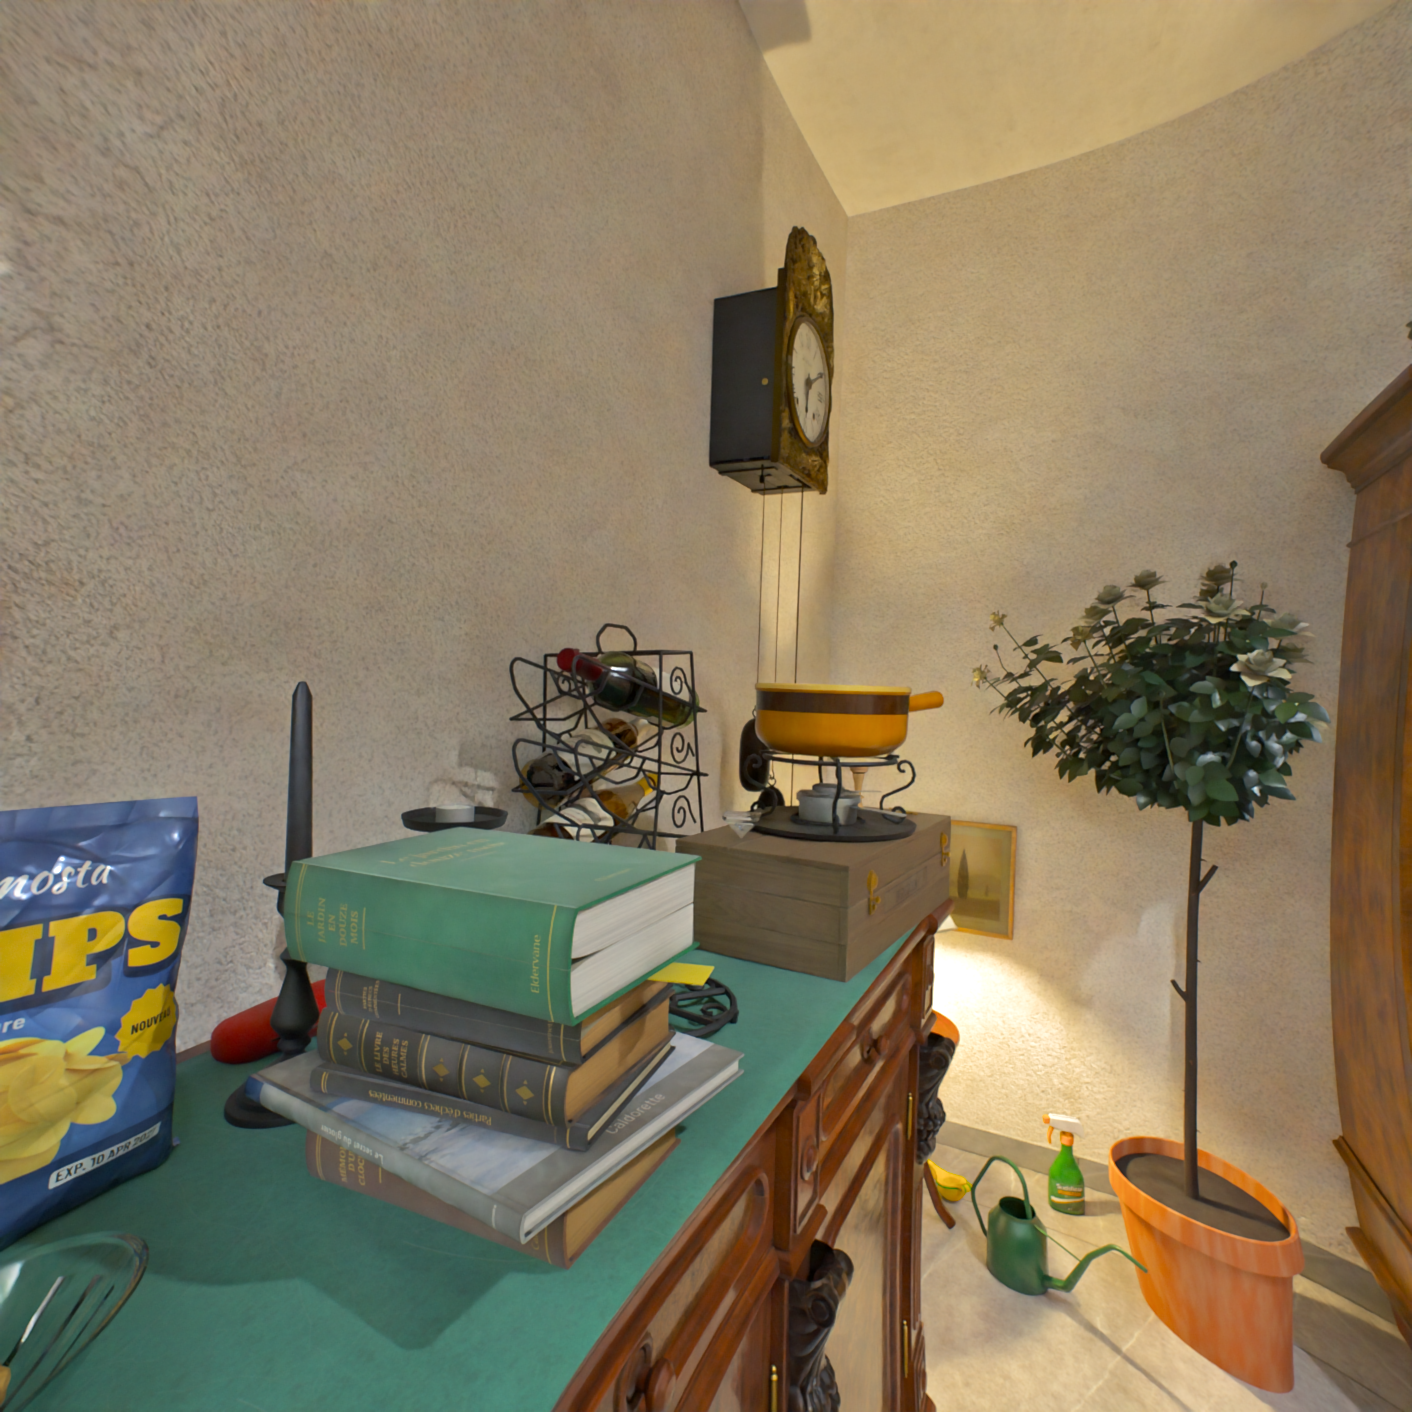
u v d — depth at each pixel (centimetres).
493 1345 44.1
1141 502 209.4
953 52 184.2
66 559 68.3
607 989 50.9
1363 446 174.3
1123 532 211.3
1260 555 198.5
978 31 180.1
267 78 83.8
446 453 104.3
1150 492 208.5
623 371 139.6
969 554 228.2
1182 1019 207.1
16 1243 55.7
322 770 89.9
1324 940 194.6
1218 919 203.3
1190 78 197.5
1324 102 196.9
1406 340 189.0
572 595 129.0
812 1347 79.6
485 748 112.7
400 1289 47.7
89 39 73.4
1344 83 196.0
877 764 113.6
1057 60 188.1
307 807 66.5
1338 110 195.9
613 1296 47.1
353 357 91.3
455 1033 52.8
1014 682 223.4
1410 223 190.2
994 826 224.3
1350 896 177.6
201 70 79.2
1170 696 157.2
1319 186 195.9
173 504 74.9
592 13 128.9
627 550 142.8
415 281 98.7
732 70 171.4
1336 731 190.7
